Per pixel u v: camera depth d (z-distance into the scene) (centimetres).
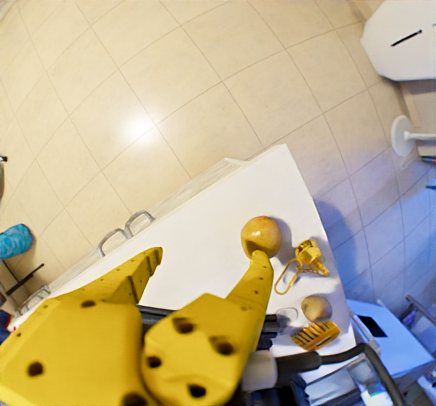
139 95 95.9
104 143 103.6
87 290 5.8
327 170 108.5
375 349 38.8
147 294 25.7
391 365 58.6
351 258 128.2
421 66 53.1
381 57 74.0
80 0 70.9
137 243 23.2
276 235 18.5
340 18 76.6
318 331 29.0
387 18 51.5
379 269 133.3
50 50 81.5
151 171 109.1
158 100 97.2
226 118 100.6
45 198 113.5
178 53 88.9
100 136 102.3
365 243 124.5
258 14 80.3
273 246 18.5
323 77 91.3
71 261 129.0
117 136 102.7
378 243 125.0
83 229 120.4
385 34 60.1
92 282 6.5
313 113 98.5
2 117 92.8
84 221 118.6
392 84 88.1
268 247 18.4
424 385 63.7
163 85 94.6
